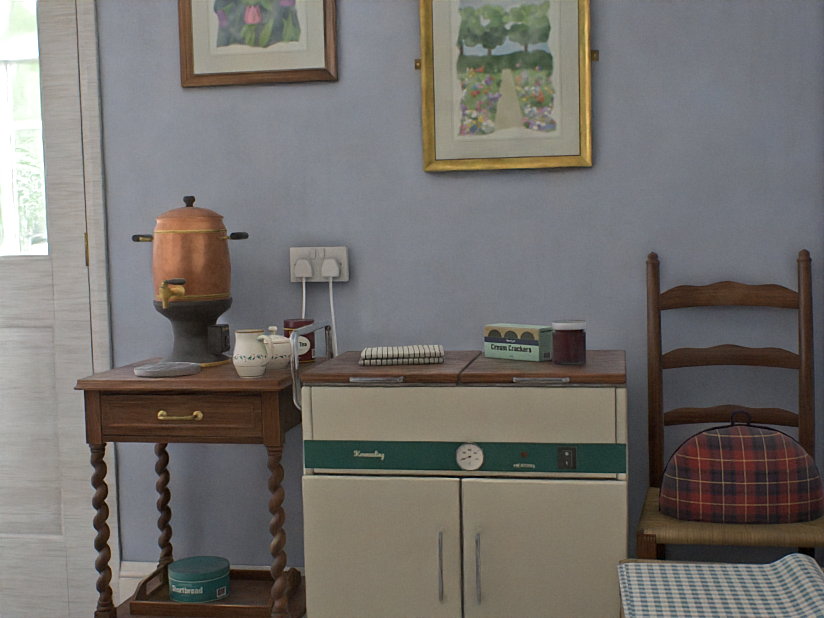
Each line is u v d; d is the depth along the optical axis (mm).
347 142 2878
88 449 3081
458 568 2385
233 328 2975
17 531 3153
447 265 2858
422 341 2886
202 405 2531
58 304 3062
